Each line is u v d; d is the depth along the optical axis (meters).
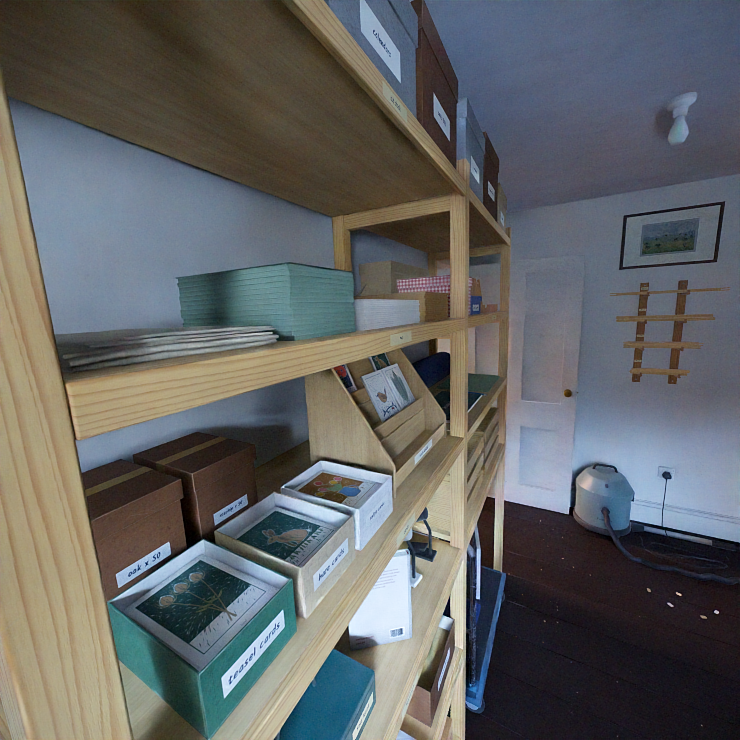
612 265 2.418
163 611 0.391
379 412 0.856
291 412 1.038
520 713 1.403
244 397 0.878
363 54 0.433
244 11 0.350
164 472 0.551
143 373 0.219
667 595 1.928
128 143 0.620
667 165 1.867
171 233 0.695
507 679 1.532
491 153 1.277
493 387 1.635
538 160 1.729
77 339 0.251
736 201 2.072
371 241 1.425
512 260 2.724
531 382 2.669
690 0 0.833
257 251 0.894
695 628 1.730
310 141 0.621
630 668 1.556
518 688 1.495
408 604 0.789
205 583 0.429
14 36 0.368
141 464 0.585
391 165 0.739
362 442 0.728
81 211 0.564
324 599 0.469
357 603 0.485
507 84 1.121
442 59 0.743
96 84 0.448
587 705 1.421
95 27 0.361
